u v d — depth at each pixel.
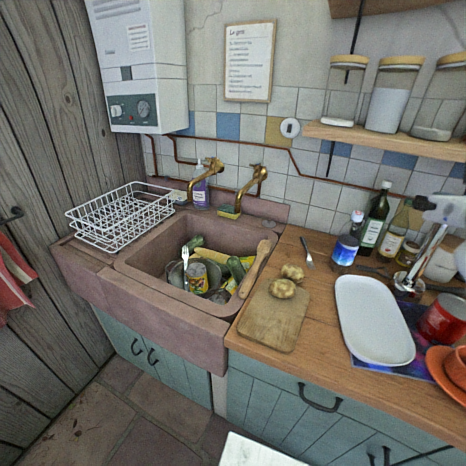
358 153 0.755
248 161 0.957
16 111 0.639
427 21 0.529
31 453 0.946
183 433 1.027
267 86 0.761
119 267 0.751
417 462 0.514
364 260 0.807
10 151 0.652
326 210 0.911
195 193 1.065
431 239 0.558
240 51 0.736
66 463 0.920
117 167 1.061
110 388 1.188
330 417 0.589
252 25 0.680
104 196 1.038
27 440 0.940
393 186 0.752
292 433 0.764
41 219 0.794
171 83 0.811
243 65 0.757
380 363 0.462
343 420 0.568
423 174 0.690
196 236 1.067
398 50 0.573
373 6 0.510
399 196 0.742
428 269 0.716
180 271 0.975
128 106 0.846
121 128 0.920
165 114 0.835
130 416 1.075
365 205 0.830
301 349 0.524
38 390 0.925
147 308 0.658
